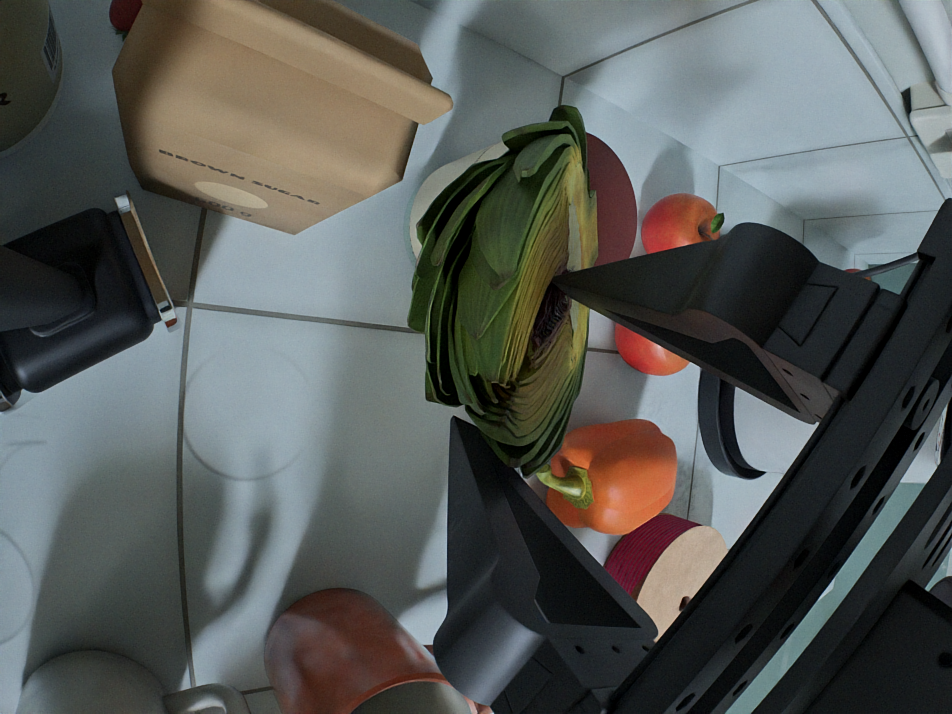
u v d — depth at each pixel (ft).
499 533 0.351
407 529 0.927
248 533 0.721
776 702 0.170
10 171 0.461
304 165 0.444
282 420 0.766
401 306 0.913
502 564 0.317
